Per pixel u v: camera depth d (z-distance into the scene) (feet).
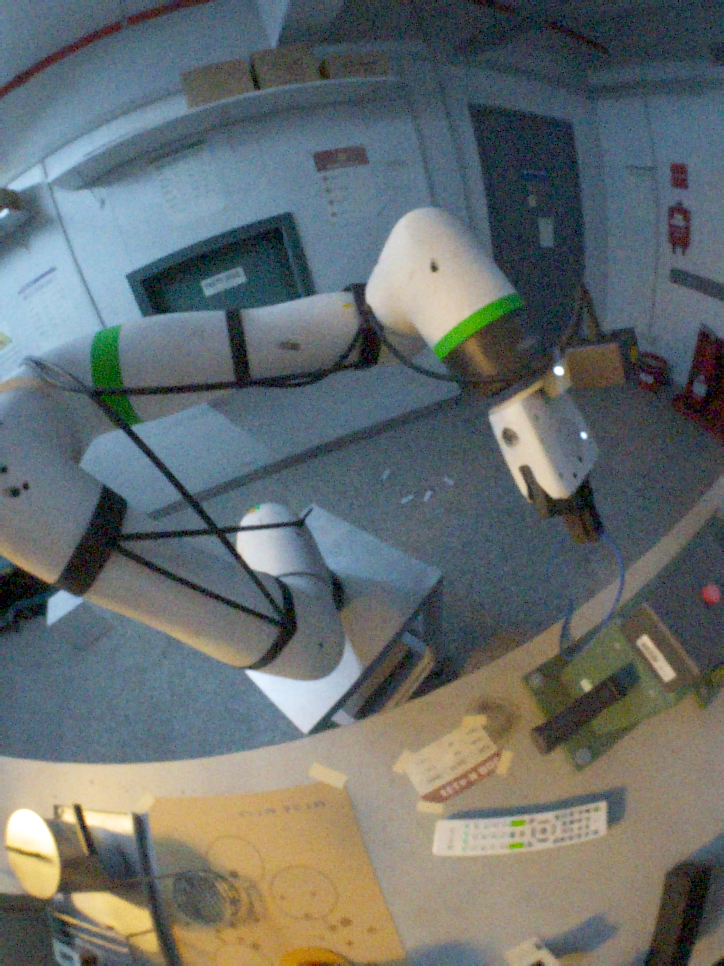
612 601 1.229
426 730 1.079
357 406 7.321
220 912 0.485
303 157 4.187
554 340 7.847
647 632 0.538
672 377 6.351
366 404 7.358
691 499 4.167
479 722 1.043
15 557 0.570
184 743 3.385
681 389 6.143
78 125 2.506
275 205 4.587
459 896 0.495
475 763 0.918
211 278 5.282
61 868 0.331
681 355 5.809
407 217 0.860
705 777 0.432
